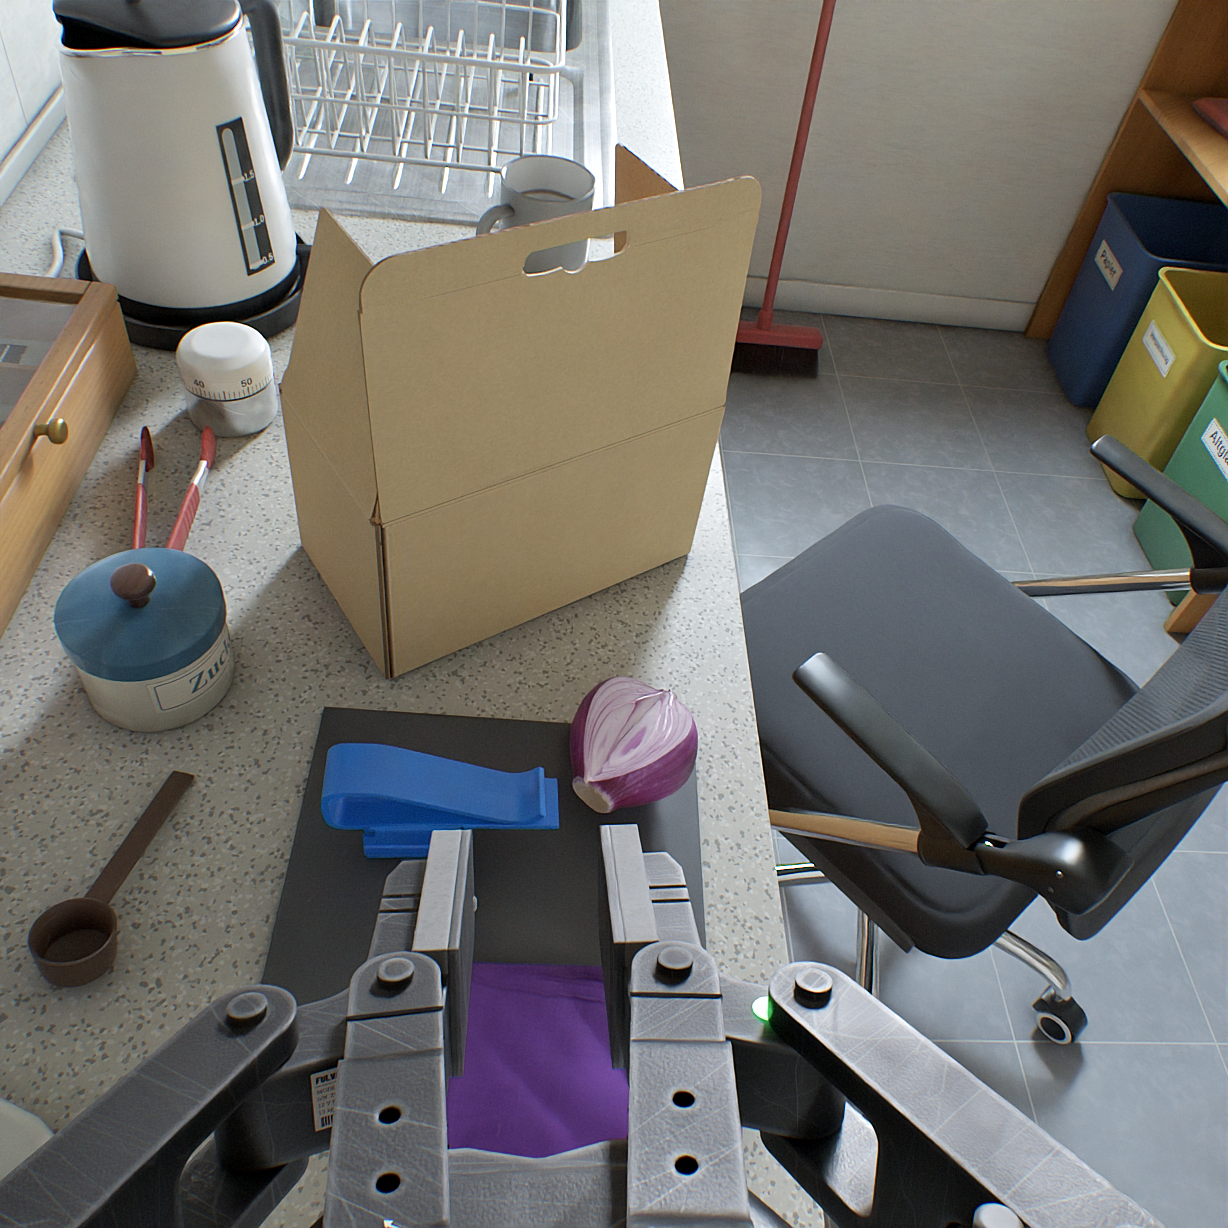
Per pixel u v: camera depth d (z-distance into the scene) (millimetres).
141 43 694
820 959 1517
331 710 614
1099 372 2435
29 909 521
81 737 587
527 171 904
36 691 602
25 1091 468
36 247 884
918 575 1324
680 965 146
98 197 752
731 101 2263
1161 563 2131
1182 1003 1541
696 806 602
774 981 145
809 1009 140
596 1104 478
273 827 565
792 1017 139
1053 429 2442
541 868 565
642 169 608
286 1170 139
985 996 1511
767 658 1203
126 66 687
